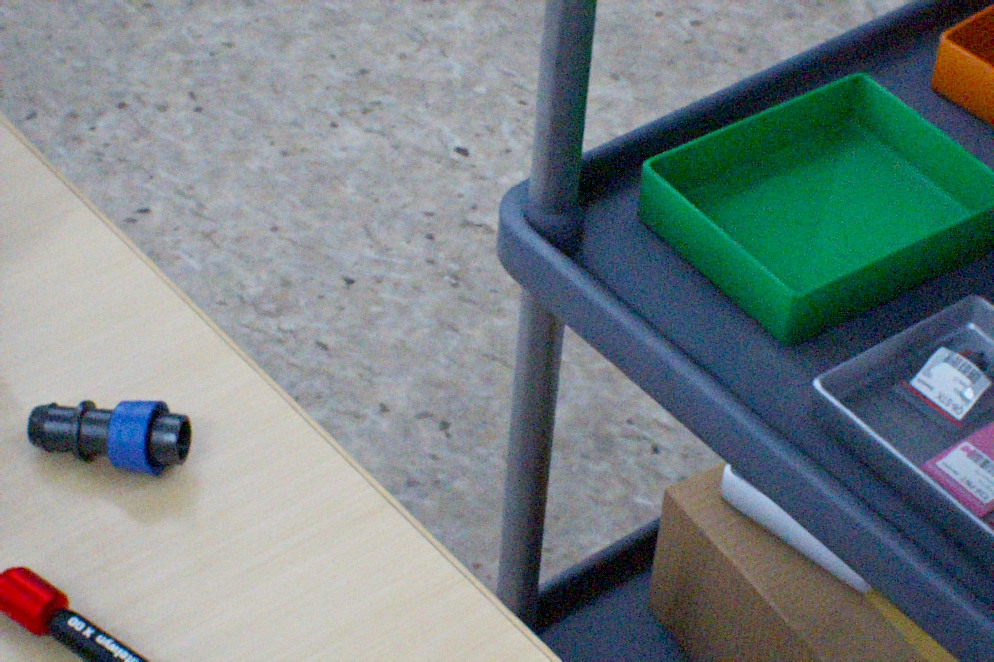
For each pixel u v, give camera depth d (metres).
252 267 1.958
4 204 0.826
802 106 1.282
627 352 1.166
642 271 1.220
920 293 1.221
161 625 0.693
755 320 1.195
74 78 2.130
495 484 1.795
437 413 1.847
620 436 1.841
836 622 1.365
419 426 1.835
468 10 2.246
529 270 1.208
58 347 0.776
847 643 1.354
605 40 2.225
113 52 2.163
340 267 1.965
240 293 1.934
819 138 1.306
